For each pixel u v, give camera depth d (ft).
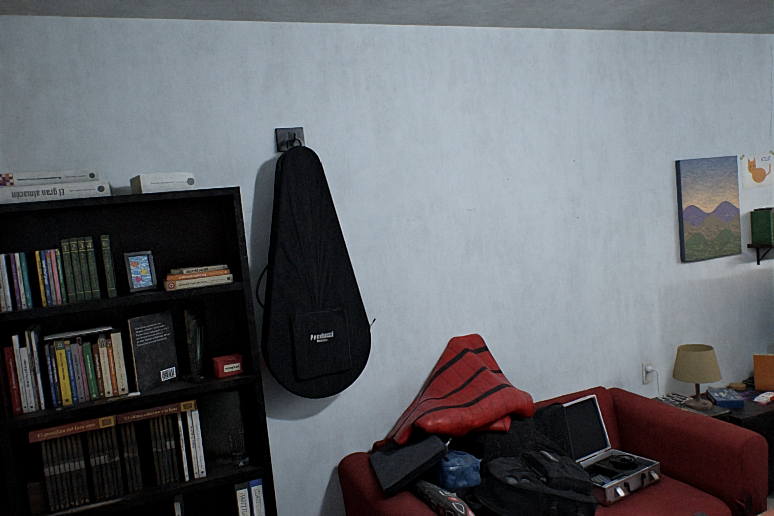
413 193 9.691
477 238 10.164
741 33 12.266
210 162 8.505
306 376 8.556
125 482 7.837
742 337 12.634
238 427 8.253
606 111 11.068
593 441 9.946
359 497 8.431
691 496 8.777
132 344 7.463
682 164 11.658
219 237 8.542
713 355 10.742
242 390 8.750
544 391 10.804
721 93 12.126
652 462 9.354
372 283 9.491
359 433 9.511
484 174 10.164
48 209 6.987
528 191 10.506
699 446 9.120
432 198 9.821
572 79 10.757
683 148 11.806
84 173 7.140
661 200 11.650
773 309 12.953
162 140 8.258
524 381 10.635
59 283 7.135
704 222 11.936
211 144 8.500
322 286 8.663
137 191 7.559
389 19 9.163
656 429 9.870
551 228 10.718
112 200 7.100
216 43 8.470
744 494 8.583
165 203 8.257
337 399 9.352
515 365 10.551
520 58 10.336
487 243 10.241
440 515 7.431
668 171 11.686
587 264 11.048
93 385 7.360
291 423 9.094
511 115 10.315
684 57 11.721
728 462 8.706
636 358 11.576
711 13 10.555
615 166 11.198
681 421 9.513
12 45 7.560
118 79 8.024
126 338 8.142
